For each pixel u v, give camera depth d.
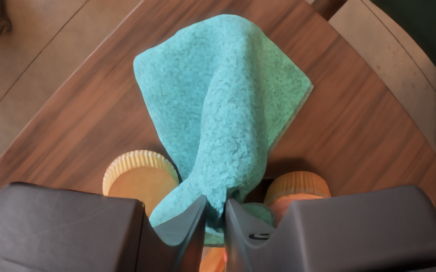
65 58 1.103
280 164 0.253
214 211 0.123
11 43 1.148
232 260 0.084
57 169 0.281
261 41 0.218
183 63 0.229
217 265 0.225
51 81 1.100
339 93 0.253
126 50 0.285
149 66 0.244
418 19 0.262
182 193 0.152
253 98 0.165
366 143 0.243
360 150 0.243
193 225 0.086
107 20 1.096
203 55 0.225
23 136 0.291
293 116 0.250
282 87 0.247
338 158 0.246
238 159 0.135
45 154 0.285
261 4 0.272
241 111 0.154
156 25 0.284
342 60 0.256
